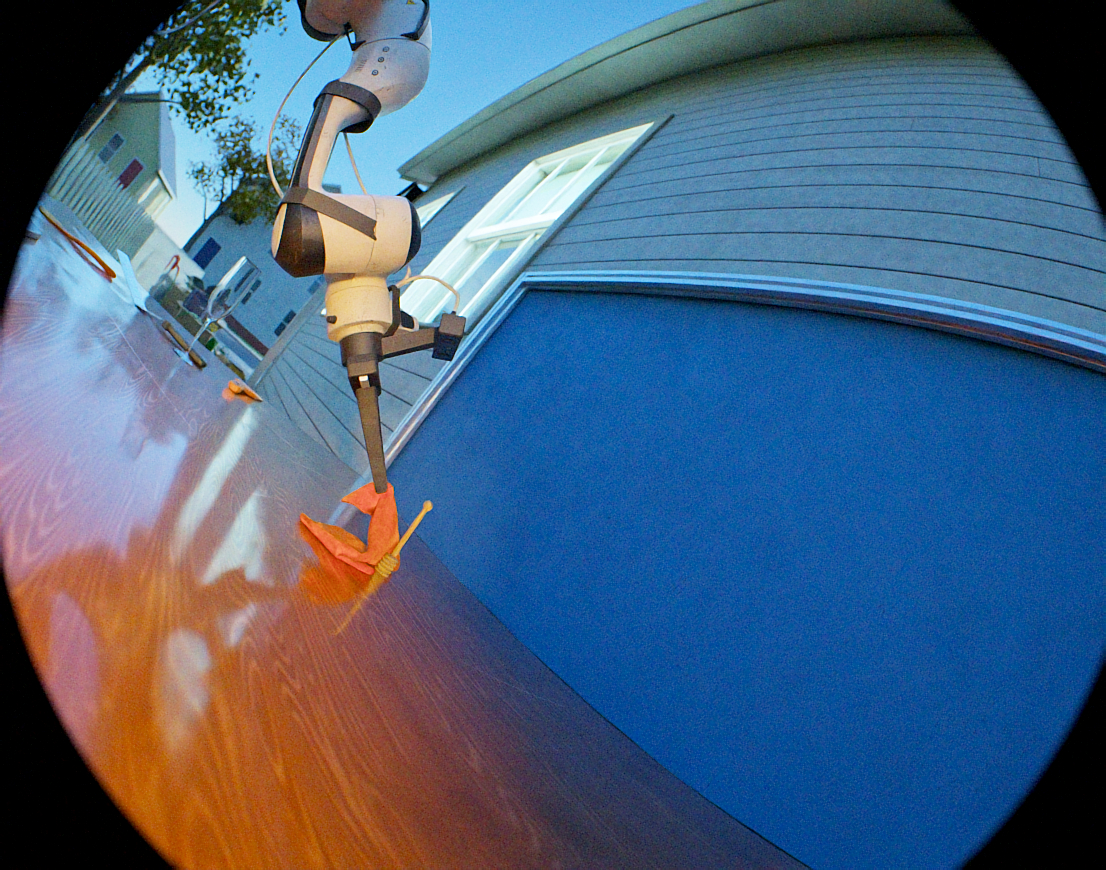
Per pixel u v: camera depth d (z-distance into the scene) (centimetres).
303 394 320.2
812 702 52.4
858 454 67.6
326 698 24.7
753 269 116.5
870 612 54.5
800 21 175.4
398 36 48.4
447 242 303.7
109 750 8.6
